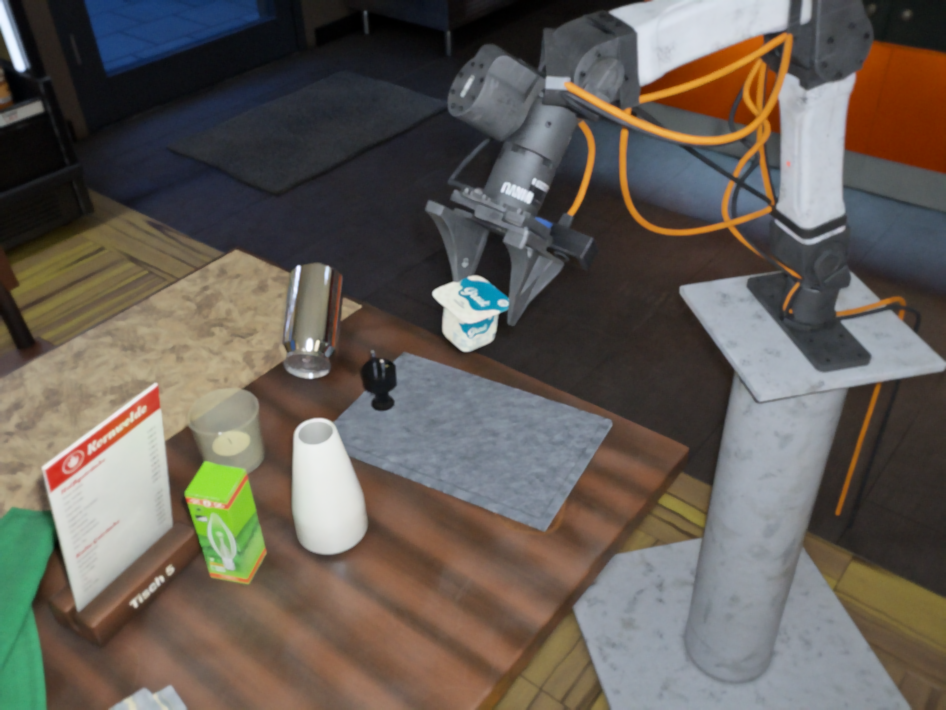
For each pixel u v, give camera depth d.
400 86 3.692
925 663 1.577
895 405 2.096
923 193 2.784
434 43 4.075
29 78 2.599
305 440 0.810
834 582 1.713
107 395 1.028
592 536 0.849
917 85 2.625
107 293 2.551
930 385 2.148
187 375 1.052
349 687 0.734
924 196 2.787
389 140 3.294
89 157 3.240
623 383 2.183
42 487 0.917
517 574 0.817
